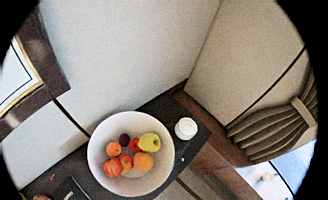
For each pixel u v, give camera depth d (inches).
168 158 14.14
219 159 26.49
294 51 7.78
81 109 11.34
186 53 19.79
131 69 13.20
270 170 22.41
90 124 14.35
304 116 8.80
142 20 8.81
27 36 2.51
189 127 17.91
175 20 11.42
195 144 19.64
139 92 18.35
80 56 7.33
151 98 23.23
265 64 13.72
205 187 42.07
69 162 13.84
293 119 11.29
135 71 14.00
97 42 7.59
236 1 10.78
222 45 18.71
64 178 12.08
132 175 14.73
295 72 9.20
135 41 10.39
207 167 33.33
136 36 9.96
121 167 12.08
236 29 14.47
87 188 12.35
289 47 8.27
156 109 22.87
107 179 11.54
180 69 23.14
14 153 5.33
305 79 7.81
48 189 9.93
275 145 16.76
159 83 21.08
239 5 10.94
